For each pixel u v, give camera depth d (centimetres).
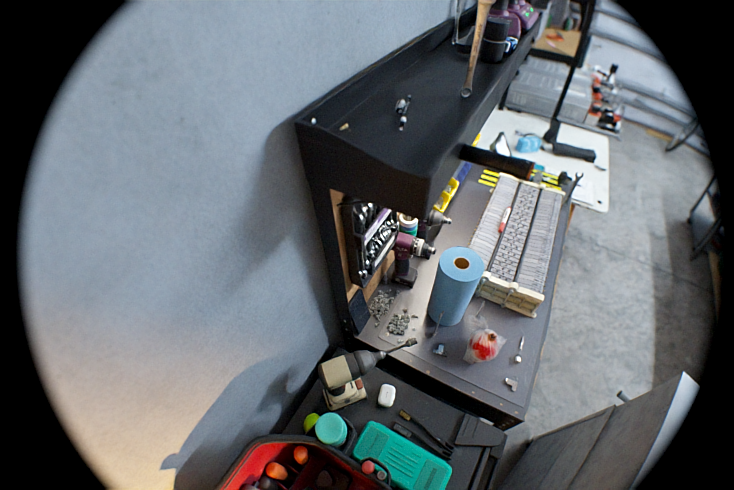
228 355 55.5
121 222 30.0
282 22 37.9
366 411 87.3
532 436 152.0
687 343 176.7
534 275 98.2
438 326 99.3
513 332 97.1
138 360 37.7
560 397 163.8
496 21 64.6
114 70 23.6
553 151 182.2
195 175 36.2
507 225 113.6
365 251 72.7
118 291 32.2
